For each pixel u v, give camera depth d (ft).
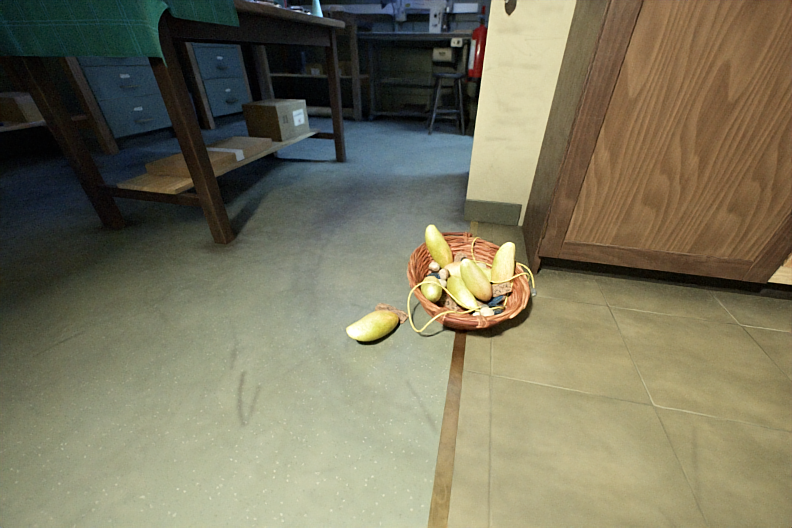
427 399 2.244
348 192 5.562
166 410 2.146
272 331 2.767
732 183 2.638
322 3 11.164
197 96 9.372
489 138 4.042
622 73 2.413
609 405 2.228
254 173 6.354
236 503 1.710
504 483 1.811
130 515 1.659
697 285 3.358
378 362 2.506
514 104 3.783
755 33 2.148
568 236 3.183
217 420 2.093
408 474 1.841
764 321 2.968
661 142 2.593
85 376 2.359
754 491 1.796
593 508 1.716
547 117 3.780
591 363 2.529
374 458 1.911
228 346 2.619
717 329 2.870
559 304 3.128
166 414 2.122
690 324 2.919
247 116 5.722
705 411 2.200
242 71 10.747
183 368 2.431
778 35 2.130
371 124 10.955
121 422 2.072
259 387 2.304
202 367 2.442
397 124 11.027
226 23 3.292
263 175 6.259
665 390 2.335
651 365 2.523
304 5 11.215
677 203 2.808
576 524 1.656
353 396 2.254
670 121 2.506
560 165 2.890
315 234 4.258
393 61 11.642
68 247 3.885
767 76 2.248
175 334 2.721
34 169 6.357
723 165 2.585
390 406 2.195
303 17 4.647
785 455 1.963
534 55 3.493
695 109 2.433
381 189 5.710
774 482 1.836
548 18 3.304
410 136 9.442
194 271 3.502
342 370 2.438
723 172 2.611
